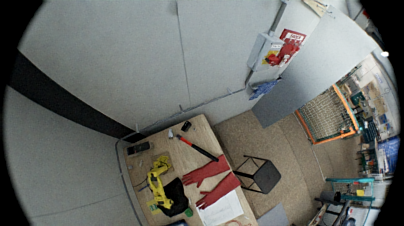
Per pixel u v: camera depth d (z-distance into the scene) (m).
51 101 0.162
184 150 0.708
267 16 0.284
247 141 1.582
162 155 0.682
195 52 0.383
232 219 0.526
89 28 0.120
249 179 1.363
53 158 0.155
